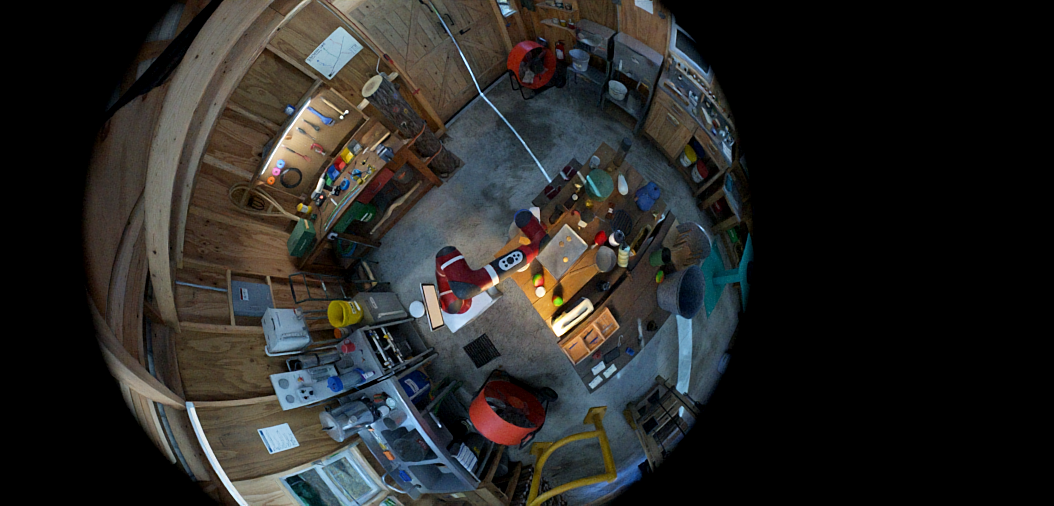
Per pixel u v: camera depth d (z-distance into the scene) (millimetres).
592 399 1049
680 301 461
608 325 810
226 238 1660
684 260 517
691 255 473
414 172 2522
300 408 1109
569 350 909
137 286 213
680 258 546
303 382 1227
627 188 825
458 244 2241
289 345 1277
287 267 2210
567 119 1802
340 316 1861
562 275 1032
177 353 558
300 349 1470
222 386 730
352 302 1871
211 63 207
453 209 2364
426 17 1340
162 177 284
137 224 218
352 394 1442
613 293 849
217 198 1593
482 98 2480
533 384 1458
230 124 1212
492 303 1785
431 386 1774
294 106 1516
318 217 2193
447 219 2376
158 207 316
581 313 795
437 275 1179
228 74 514
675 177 929
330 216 2049
